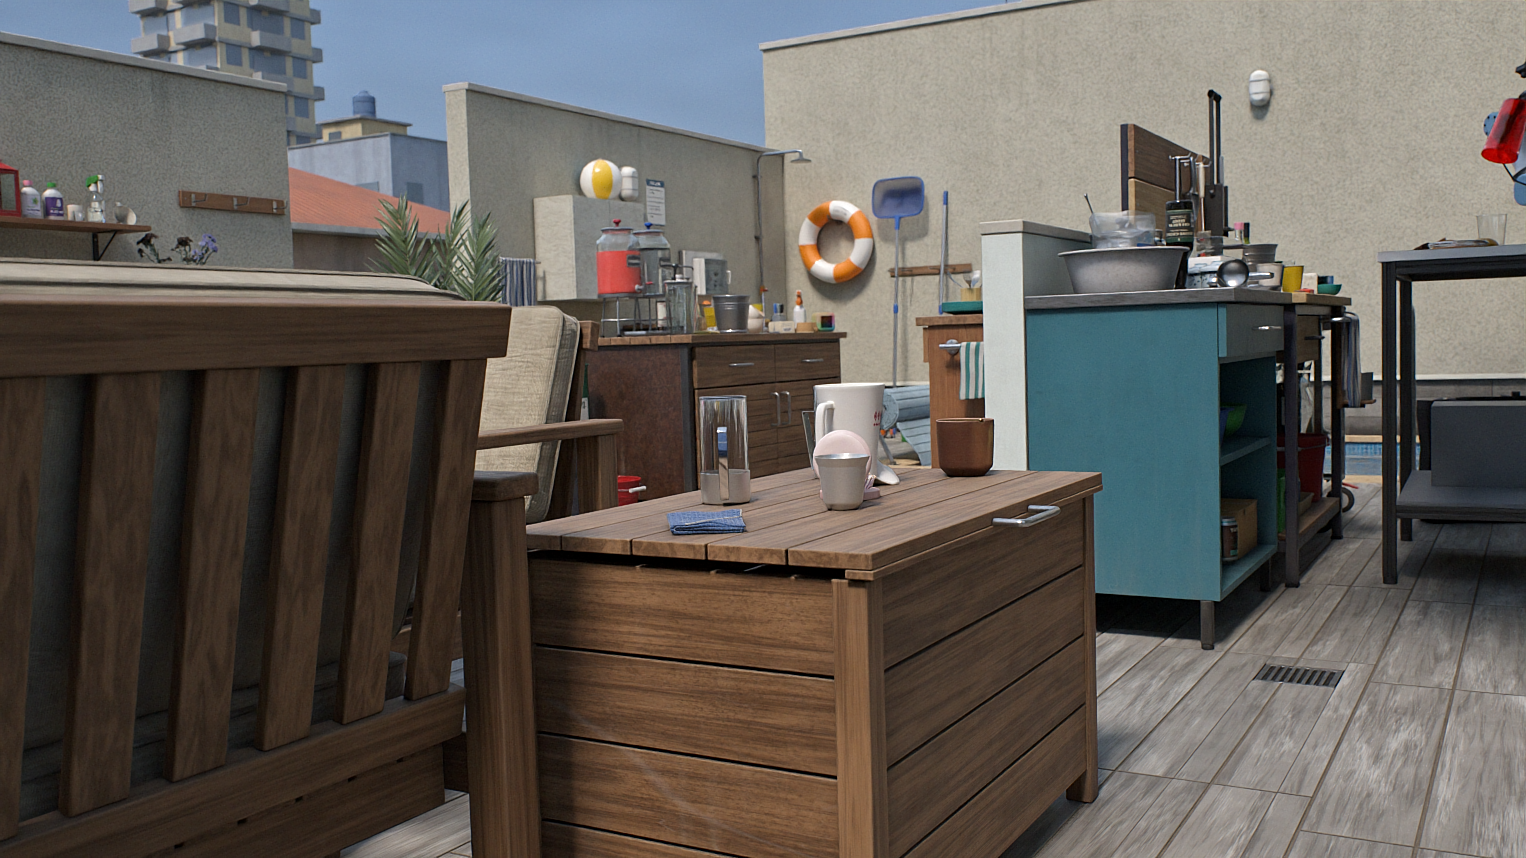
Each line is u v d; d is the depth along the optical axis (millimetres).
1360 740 2296
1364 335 8470
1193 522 2975
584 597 1538
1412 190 8276
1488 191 8070
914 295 10007
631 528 1571
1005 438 3178
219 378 1091
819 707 1391
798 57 10362
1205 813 1973
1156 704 2555
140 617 1075
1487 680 2652
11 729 999
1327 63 8470
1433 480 3933
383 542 1294
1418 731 2336
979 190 9694
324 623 1333
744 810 1447
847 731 1369
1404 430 4352
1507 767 2134
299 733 1252
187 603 1113
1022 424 3155
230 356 1086
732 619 1438
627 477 5165
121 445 1027
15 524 967
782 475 2137
